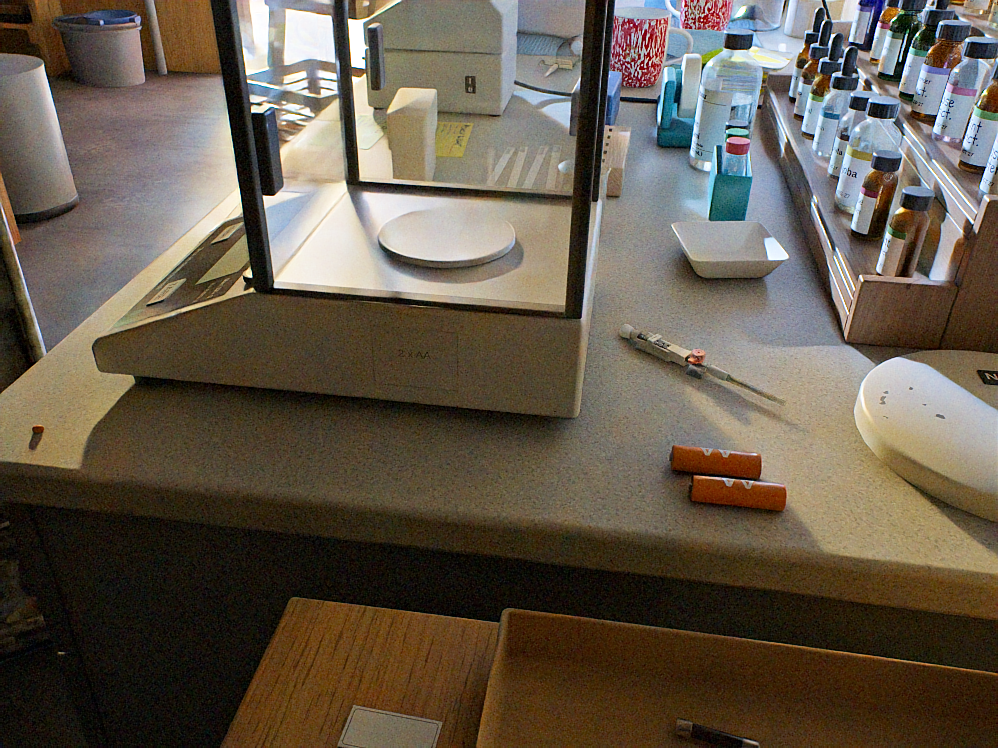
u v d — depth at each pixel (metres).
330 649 0.392
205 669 0.600
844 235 0.728
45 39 4.089
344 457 0.516
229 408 0.557
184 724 0.636
